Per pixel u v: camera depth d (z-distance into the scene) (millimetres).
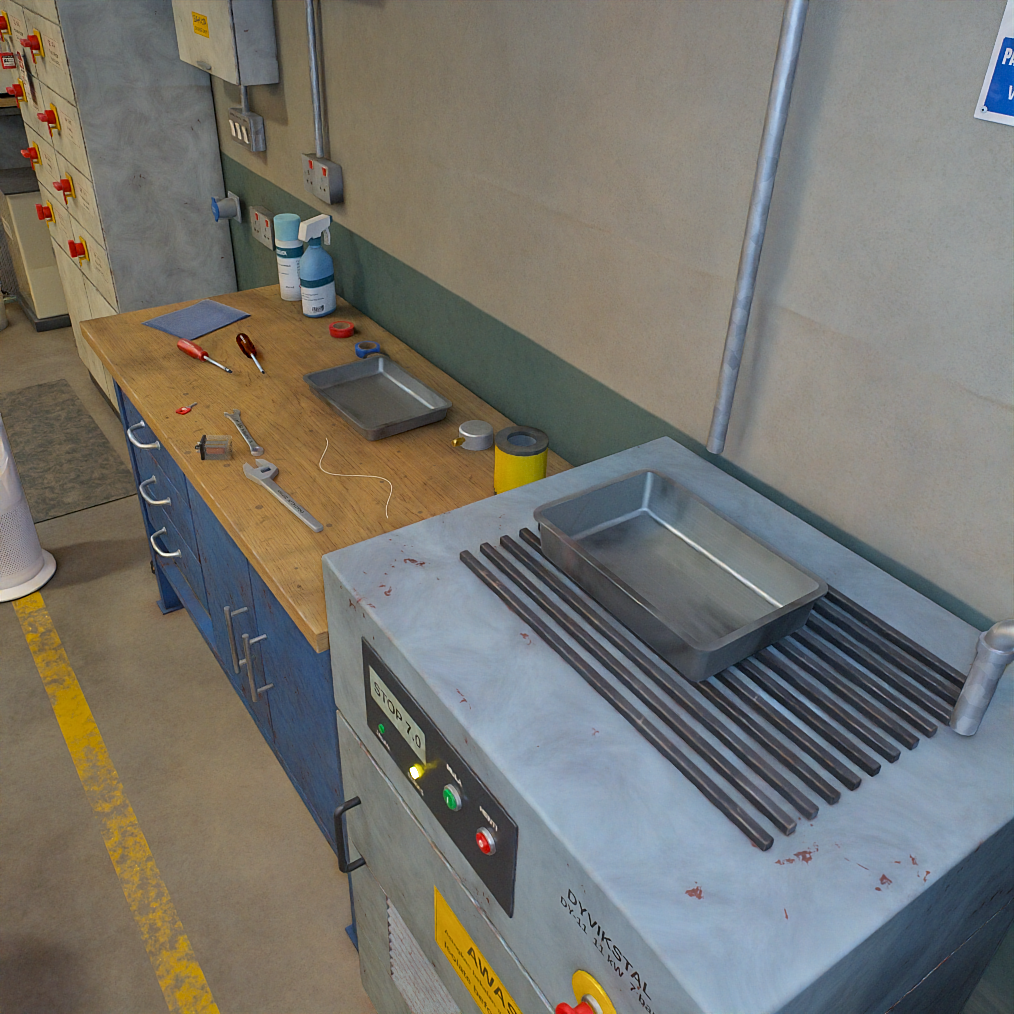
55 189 3133
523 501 1264
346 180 2174
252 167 2638
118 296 2843
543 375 1737
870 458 1183
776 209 1190
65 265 3402
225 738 2268
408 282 2069
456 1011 1241
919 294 1061
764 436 1322
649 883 787
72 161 2782
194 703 2360
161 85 2633
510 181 1644
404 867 1244
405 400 1919
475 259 1813
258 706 2009
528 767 885
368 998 1756
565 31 1416
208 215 2882
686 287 1363
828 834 834
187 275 2934
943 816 855
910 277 1064
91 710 2328
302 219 2453
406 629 1041
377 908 1428
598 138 1425
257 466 1690
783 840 827
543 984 955
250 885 1943
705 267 1321
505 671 991
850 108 1064
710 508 1136
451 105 1727
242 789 2145
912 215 1040
